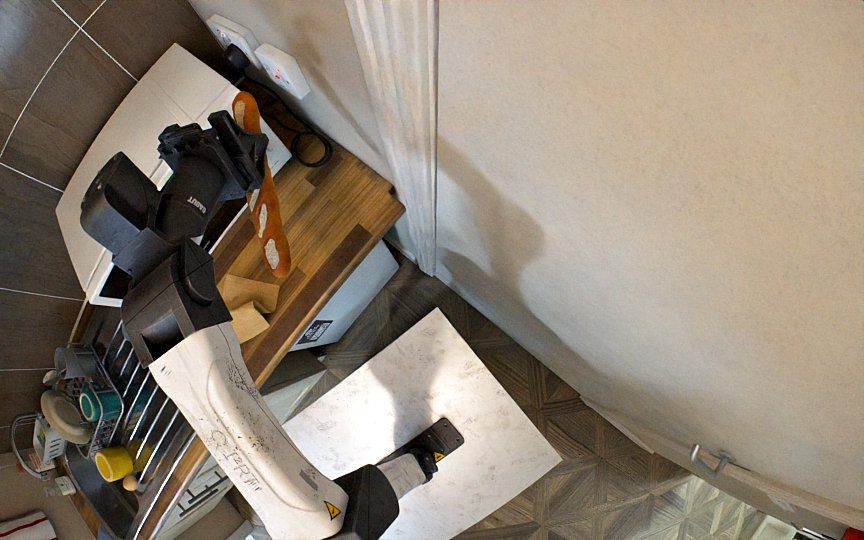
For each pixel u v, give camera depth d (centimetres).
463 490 61.6
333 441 63.4
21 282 38.3
